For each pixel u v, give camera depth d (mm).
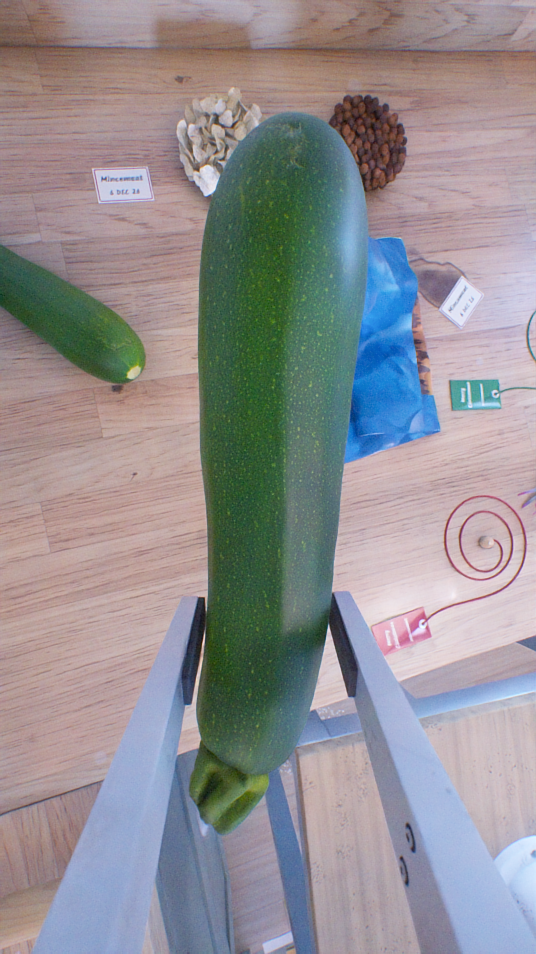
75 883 53
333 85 369
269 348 96
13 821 290
